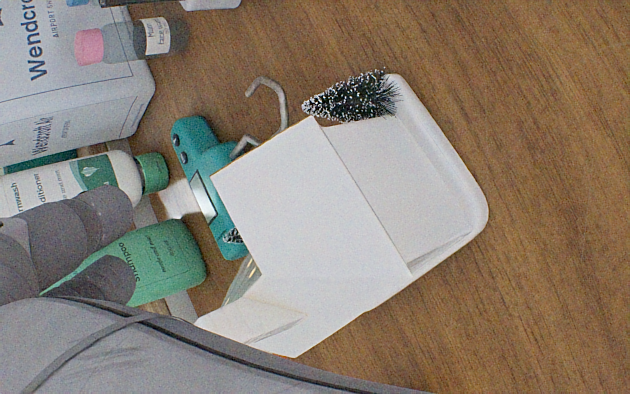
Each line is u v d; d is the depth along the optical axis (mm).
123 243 483
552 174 230
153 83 510
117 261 142
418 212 246
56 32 467
